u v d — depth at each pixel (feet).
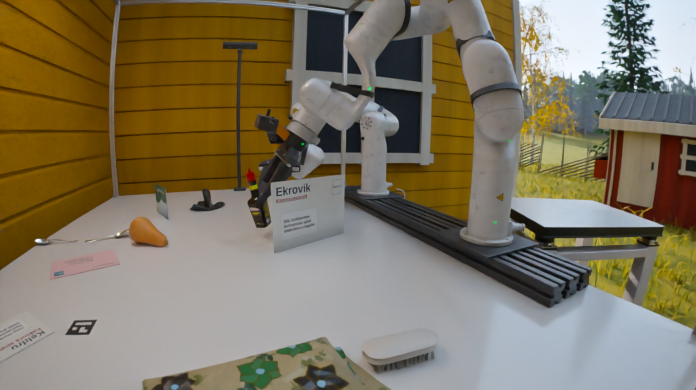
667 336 0.998
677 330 1.015
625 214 5.074
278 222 2.253
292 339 1.265
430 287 1.772
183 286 1.652
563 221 4.590
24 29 1.892
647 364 0.869
